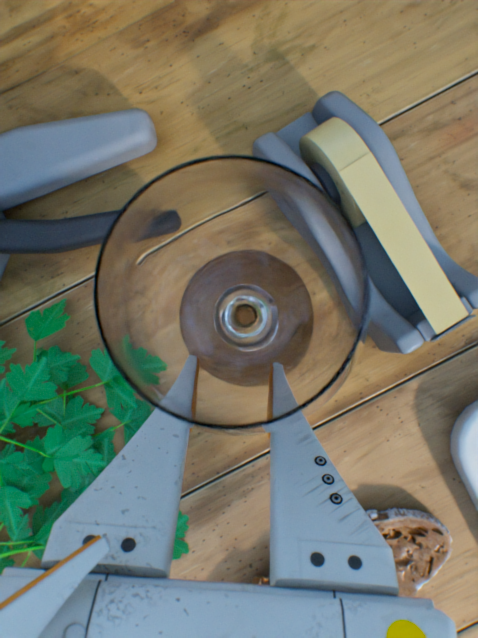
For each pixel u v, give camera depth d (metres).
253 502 0.335
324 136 0.273
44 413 0.326
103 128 0.312
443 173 0.336
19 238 0.316
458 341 0.333
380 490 0.333
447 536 0.315
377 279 0.327
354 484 0.334
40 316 0.330
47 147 0.312
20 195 0.320
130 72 0.343
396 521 0.318
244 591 0.160
